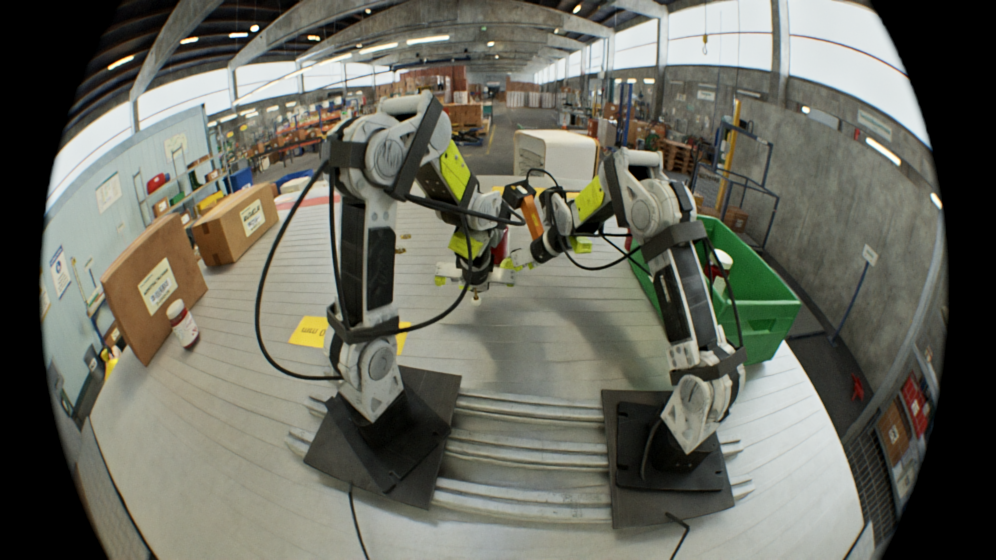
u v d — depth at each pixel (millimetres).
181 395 368
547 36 23356
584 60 24389
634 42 13894
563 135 2173
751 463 309
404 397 351
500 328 597
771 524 212
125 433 201
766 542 193
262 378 459
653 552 253
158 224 473
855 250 1385
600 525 297
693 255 296
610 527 293
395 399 340
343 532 277
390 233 278
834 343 1604
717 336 274
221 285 722
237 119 12218
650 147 8586
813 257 2222
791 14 2517
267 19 8681
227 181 3825
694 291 281
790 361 458
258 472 311
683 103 10250
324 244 912
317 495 310
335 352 281
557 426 421
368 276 267
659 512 268
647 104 13797
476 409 425
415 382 442
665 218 281
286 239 969
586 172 2208
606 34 16571
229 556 182
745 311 381
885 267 830
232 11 5672
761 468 295
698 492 274
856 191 1231
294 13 9365
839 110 2280
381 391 313
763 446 324
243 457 320
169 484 207
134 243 387
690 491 277
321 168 204
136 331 352
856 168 1144
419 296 680
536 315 628
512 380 493
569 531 296
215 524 209
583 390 474
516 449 369
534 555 274
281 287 710
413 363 522
